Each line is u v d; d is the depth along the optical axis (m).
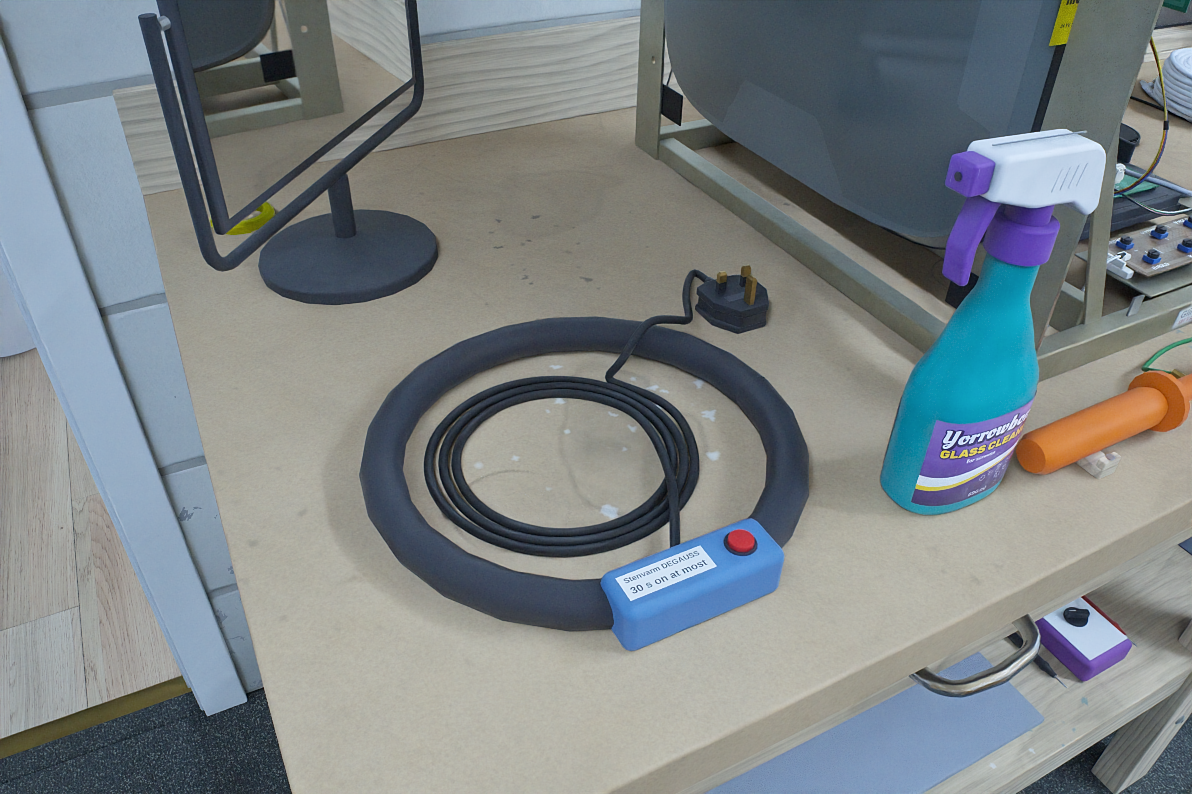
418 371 0.600
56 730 1.278
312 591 0.484
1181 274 0.715
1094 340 0.645
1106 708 0.996
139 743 1.270
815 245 0.758
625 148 0.966
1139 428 0.568
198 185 0.554
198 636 1.213
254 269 0.754
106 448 0.997
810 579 0.496
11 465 1.728
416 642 0.459
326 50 0.668
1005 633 0.637
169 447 1.050
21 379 1.948
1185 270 0.721
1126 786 1.226
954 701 0.993
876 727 0.967
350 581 0.490
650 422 0.599
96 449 0.992
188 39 0.521
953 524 0.530
